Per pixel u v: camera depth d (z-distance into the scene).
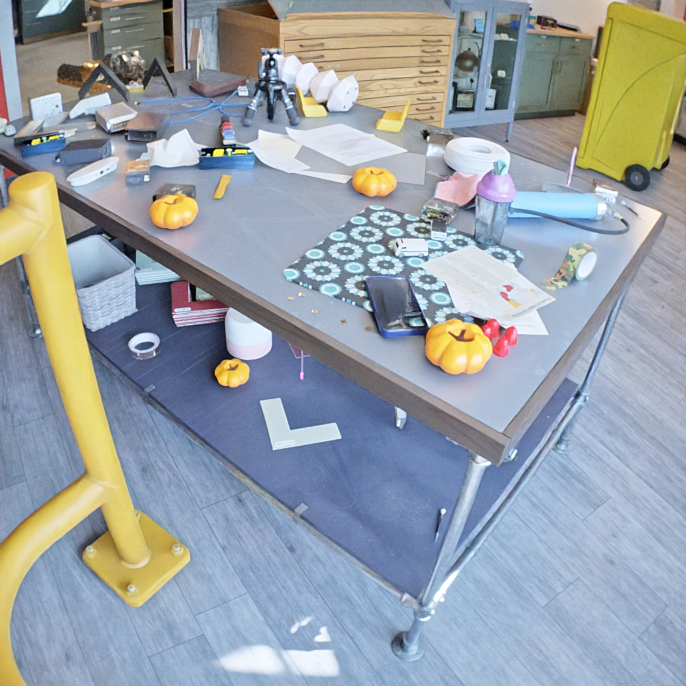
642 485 1.738
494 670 1.266
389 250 1.097
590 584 1.456
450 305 0.965
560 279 1.059
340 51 2.985
